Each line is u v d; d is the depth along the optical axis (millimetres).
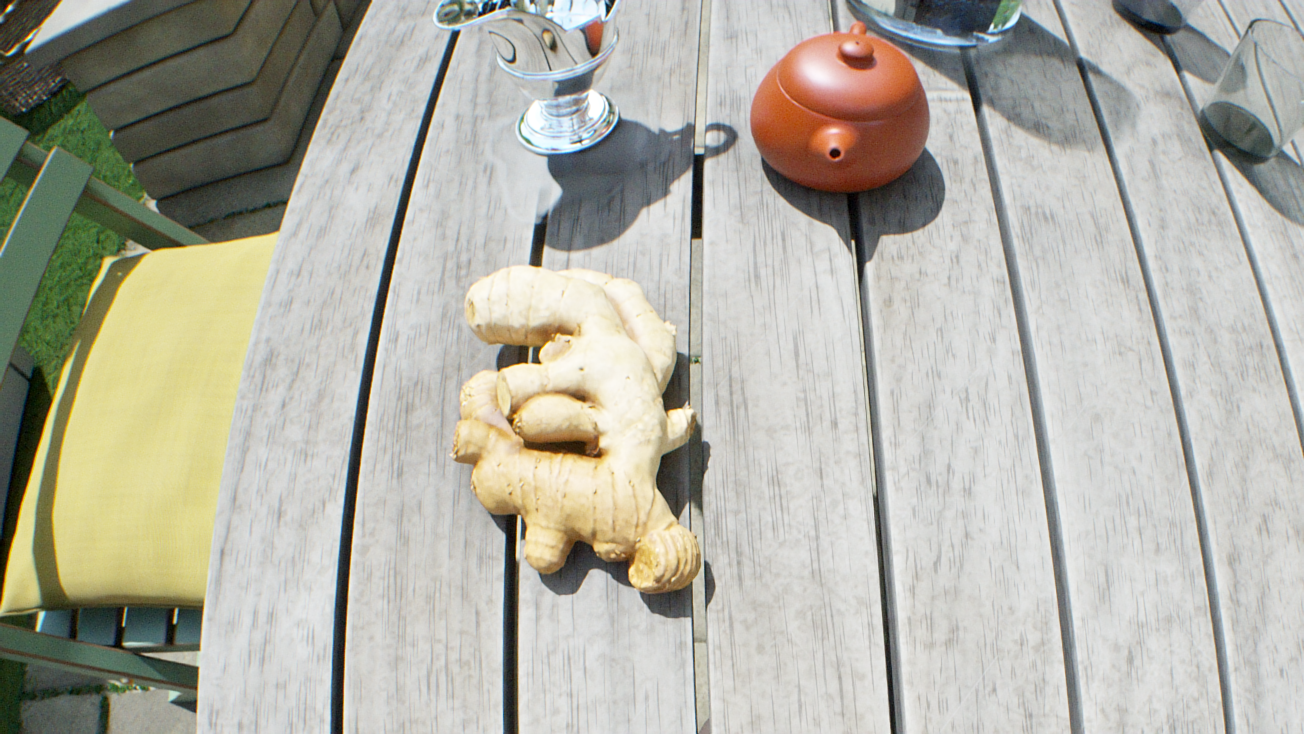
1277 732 402
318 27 1036
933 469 392
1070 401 407
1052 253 419
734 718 366
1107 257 424
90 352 512
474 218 377
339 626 352
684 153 399
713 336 386
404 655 349
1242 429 422
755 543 377
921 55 430
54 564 513
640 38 408
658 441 346
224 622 338
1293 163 464
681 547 347
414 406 362
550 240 382
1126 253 427
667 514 352
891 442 391
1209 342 427
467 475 362
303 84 1061
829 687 373
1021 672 386
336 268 364
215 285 535
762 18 420
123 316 518
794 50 342
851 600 379
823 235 402
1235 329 431
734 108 407
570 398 334
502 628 357
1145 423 412
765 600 374
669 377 367
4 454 941
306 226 365
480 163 382
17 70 873
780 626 374
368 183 372
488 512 361
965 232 413
